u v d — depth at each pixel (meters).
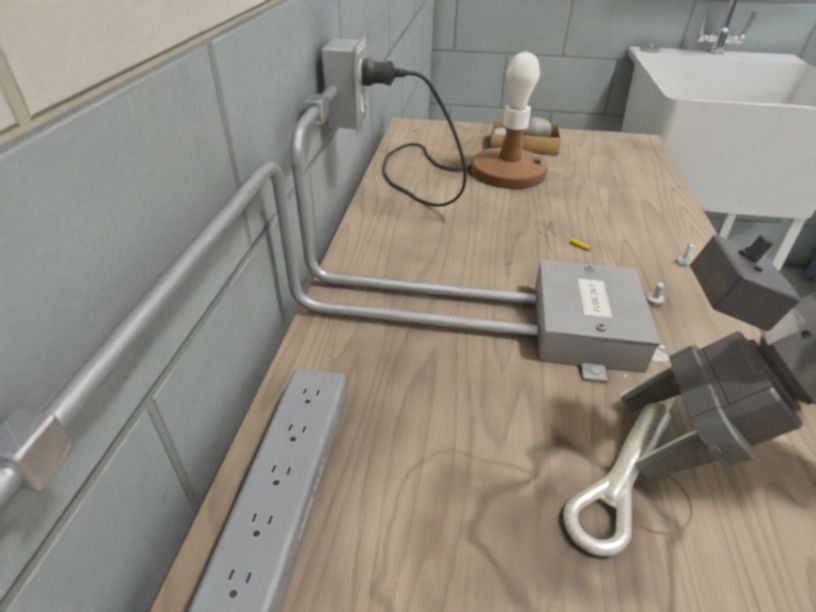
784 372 0.401
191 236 0.424
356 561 0.412
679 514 0.445
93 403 0.329
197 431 0.470
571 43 1.922
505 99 2.083
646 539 0.428
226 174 0.472
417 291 0.668
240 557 0.376
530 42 1.942
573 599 0.391
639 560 0.414
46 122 0.270
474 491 0.460
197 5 0.396
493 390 0.552
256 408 0.530
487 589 0.396
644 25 1.850
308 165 0.697
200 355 0.460
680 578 0.404
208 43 0.417
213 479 0.513
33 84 0.260
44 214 0.276
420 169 0.973
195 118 0.411
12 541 0.278
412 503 0.451
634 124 1.760
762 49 1.838
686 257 0.729
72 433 0.314
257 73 0.512
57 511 0.308
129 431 0.370
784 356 0.393
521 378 0.565
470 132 1.119
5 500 0.237
